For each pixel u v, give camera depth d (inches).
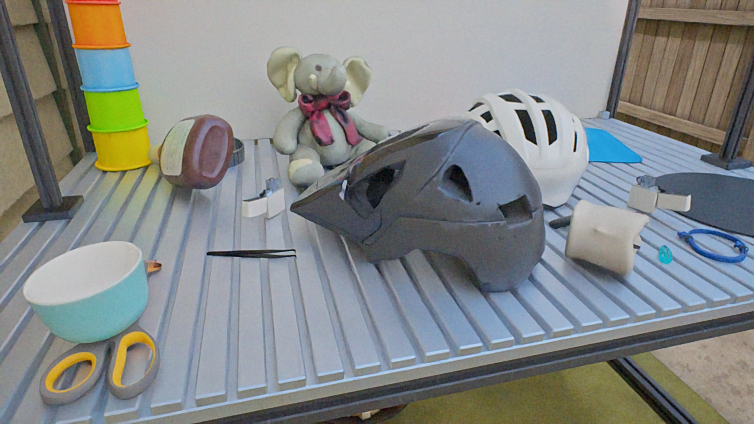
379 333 17.38
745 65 102.97
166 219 26.74
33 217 25.09
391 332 17.36
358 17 37.99
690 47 115.53
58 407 14.66
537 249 19.76
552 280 20.61
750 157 99.07
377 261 21.48
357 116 34.76
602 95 47.06
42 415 13.82
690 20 112.85
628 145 39.22
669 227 25.79
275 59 32.10
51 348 16.40
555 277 21.43
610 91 46.91
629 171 33.45
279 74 33.63
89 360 15.89
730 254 22.83
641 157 36.36
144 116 36.76
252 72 37.55
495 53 42.30
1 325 17.48
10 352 16.19
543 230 20.47
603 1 43.04
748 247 23.48
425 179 18.82
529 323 17.91
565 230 24.99
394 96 41.43
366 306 19.35
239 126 38.96
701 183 31.13
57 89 43.92
